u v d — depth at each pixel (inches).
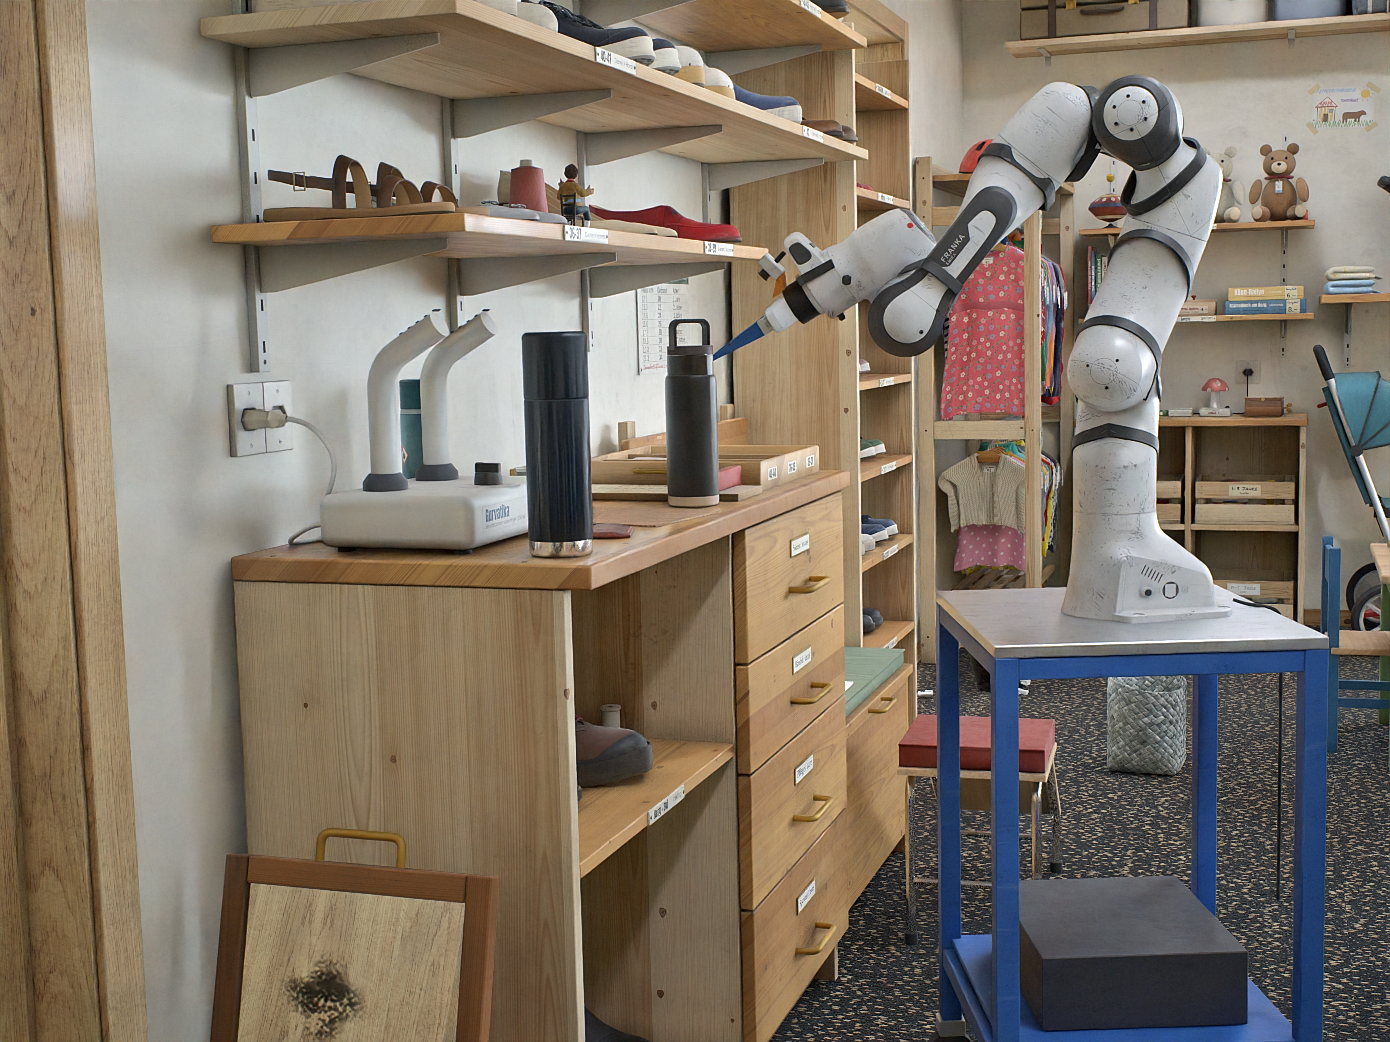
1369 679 212.17
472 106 99.24
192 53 76.90
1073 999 89.05
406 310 95.86
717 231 112.00
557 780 74.69
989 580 243.28
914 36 224.12
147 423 74.19
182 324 76.45
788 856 104.46
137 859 73.91
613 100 101.59
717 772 97.25
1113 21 239.41
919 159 221.75
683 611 96.84
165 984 75.87
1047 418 256.44
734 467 101.04
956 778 101.87
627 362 128.07
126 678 73.05
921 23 228.25
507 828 75.74
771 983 101.30
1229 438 249.79
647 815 83.63
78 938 71.27
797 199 146.36
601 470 106.14
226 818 80.11
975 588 236.33
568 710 74.23
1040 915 95.05
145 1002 73.79
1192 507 244.04
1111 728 171.83
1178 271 88.56
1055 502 242.65
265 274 81.04
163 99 74.97
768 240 147.58
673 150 131.59
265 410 80.84
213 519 78.84
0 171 68.31
